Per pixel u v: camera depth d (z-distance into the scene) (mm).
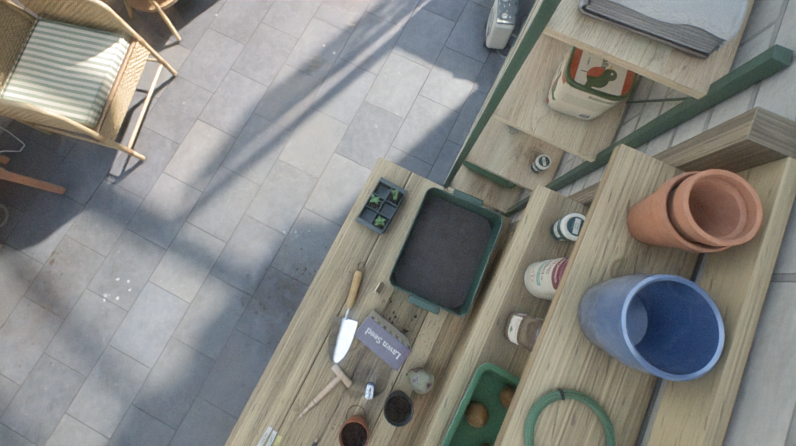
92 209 2085
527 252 701
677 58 583
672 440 356
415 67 2266
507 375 606
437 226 1117
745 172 427
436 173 2129
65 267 2020
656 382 438
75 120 1748
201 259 2029
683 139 623
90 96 1775
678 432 354
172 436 1852
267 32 2314
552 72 932
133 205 2090
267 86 2239
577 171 966
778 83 478
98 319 1965
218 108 2210
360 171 2131
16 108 1602
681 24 545
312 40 2303
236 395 1890
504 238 1188
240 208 2087
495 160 1242
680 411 363
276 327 1957
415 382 1044
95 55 1816
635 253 462
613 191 478
